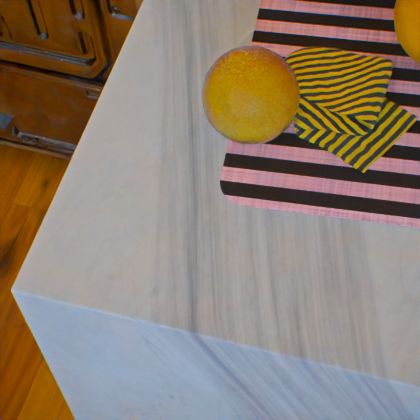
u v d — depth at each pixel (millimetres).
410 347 662
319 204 729
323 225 721
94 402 863
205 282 700
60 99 1667
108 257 717
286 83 716
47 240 728
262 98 707
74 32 1491
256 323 679
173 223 730
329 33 825
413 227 715
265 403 748
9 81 1672
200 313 686
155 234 726
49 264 717
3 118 1762
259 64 711
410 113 771
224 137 773
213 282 700
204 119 784
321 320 678
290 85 719
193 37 835
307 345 668
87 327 723
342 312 680
